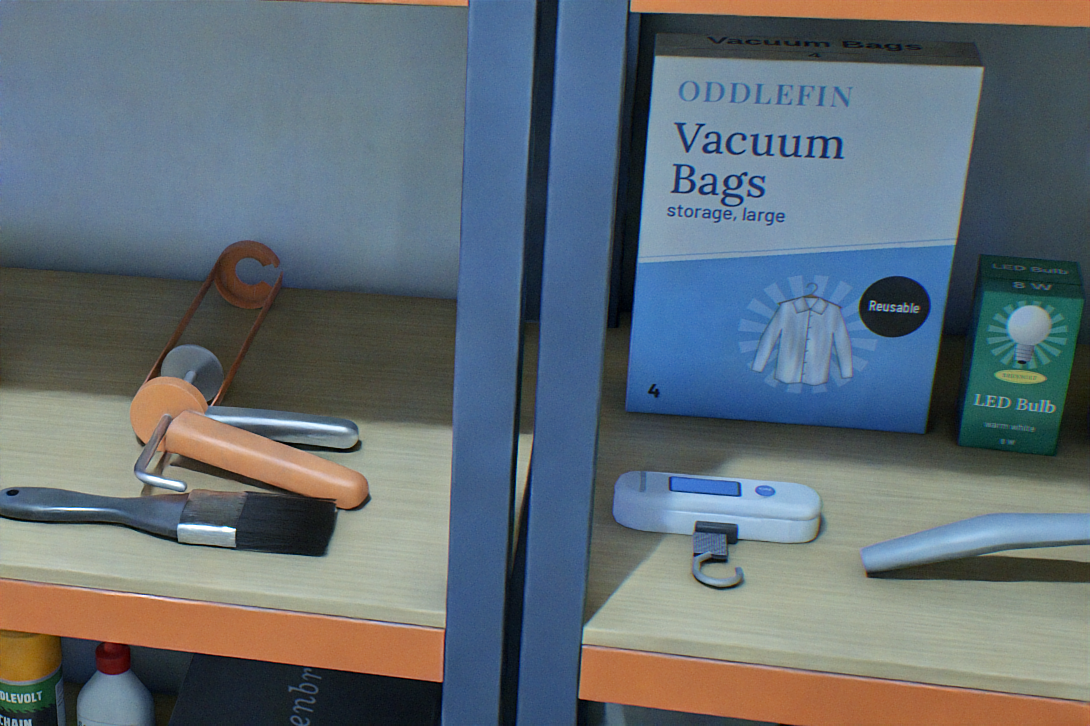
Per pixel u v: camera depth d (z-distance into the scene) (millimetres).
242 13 1544
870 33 1424
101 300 1608
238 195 1614
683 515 1245
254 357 1503
